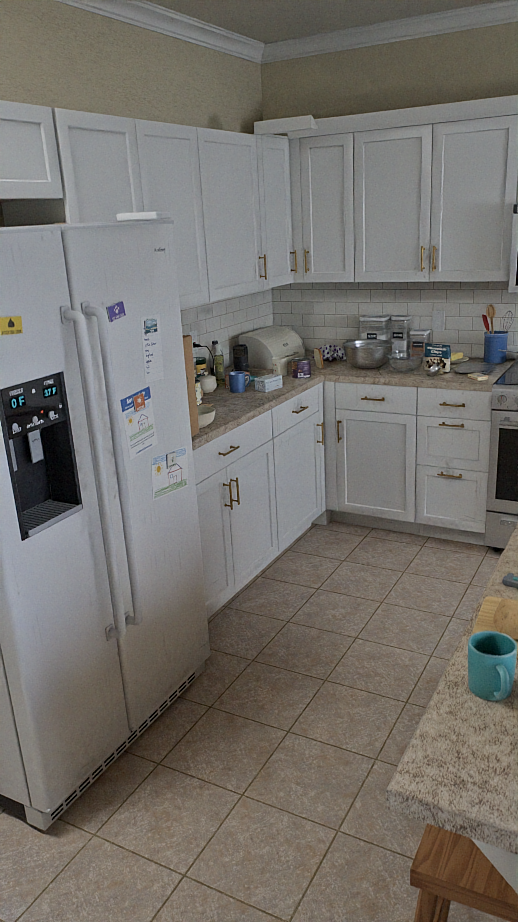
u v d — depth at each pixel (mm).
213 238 3419
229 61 3935
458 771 1132
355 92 4016
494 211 3576
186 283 3268
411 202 3749
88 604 2204
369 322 4206
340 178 3884
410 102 3898
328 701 2740
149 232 2259
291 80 4162
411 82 3865
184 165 3157
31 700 2037
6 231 1775
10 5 2654
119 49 3178
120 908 1962
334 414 3993
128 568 2278
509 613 1433
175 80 3544
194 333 3909
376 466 3980
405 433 3838
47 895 2012
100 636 2272
